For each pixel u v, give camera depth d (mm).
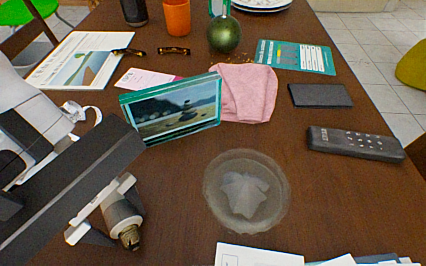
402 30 2368
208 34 594
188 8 665
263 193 337
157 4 900
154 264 289
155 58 625
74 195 140
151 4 900
